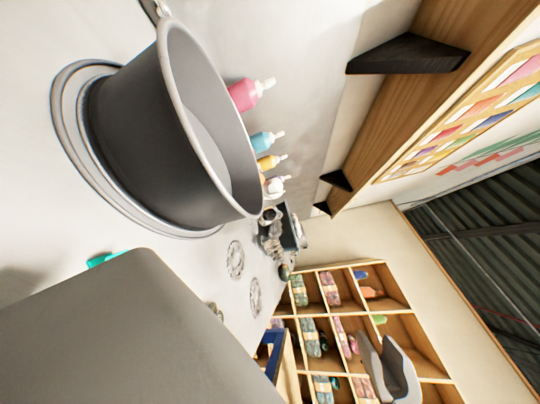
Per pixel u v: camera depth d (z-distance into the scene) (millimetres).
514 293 1773
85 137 81
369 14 263
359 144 556
